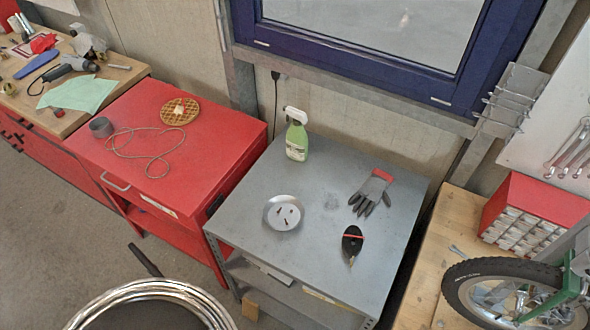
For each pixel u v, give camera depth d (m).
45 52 1.865
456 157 1.435
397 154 1.589
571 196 1.036
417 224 1.885
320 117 1.670
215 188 1.287
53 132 1.480
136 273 1.936
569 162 0.969
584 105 0.864
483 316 0.918
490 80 1.013
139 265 1.968
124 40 2.017
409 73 1.119
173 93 1.618
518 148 1.061
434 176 1.569
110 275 1.921
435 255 1.149
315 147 1.446
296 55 1.321
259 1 1.233
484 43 0.931
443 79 1.090
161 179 1.290
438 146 1.438
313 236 1.180
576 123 0.909
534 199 1.028
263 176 1.343
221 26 1.351
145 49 1.977
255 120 1.505
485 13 0.887
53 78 1.665
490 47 0.930
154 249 2.036
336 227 1.204
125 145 1.399
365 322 1.070
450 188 1.332
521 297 0.817
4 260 1.945
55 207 2.205
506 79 0.941
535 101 0.938
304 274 1.092
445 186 1.338
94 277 1.909
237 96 1.639
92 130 1.384
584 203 1.019
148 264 1.304
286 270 1.100
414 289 1.073
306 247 1.153
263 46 1.369
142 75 1.780
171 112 1.514
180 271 1.953
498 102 1.007
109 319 0.934
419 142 1.473
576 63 0.806
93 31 2.119
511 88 0.957
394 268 1.108
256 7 1.246
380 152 1.634
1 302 1.781
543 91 0.899
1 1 1.929
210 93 1.970
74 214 2.175
